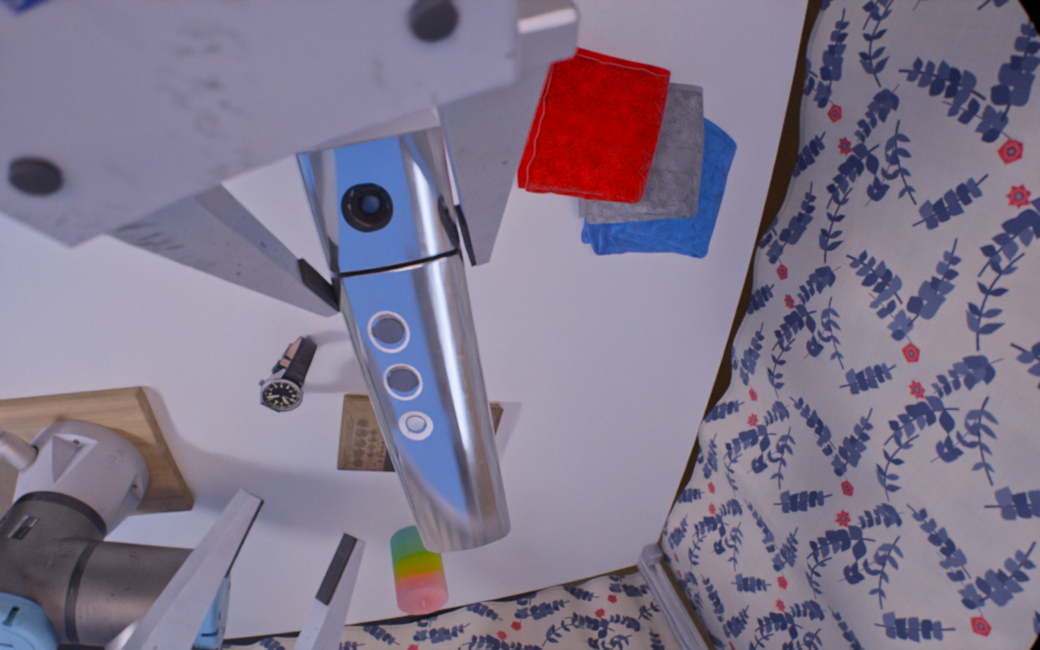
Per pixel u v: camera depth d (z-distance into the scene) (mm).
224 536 157
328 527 605
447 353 182
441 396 191
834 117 431
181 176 59
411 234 156
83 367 411
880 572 414
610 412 626
